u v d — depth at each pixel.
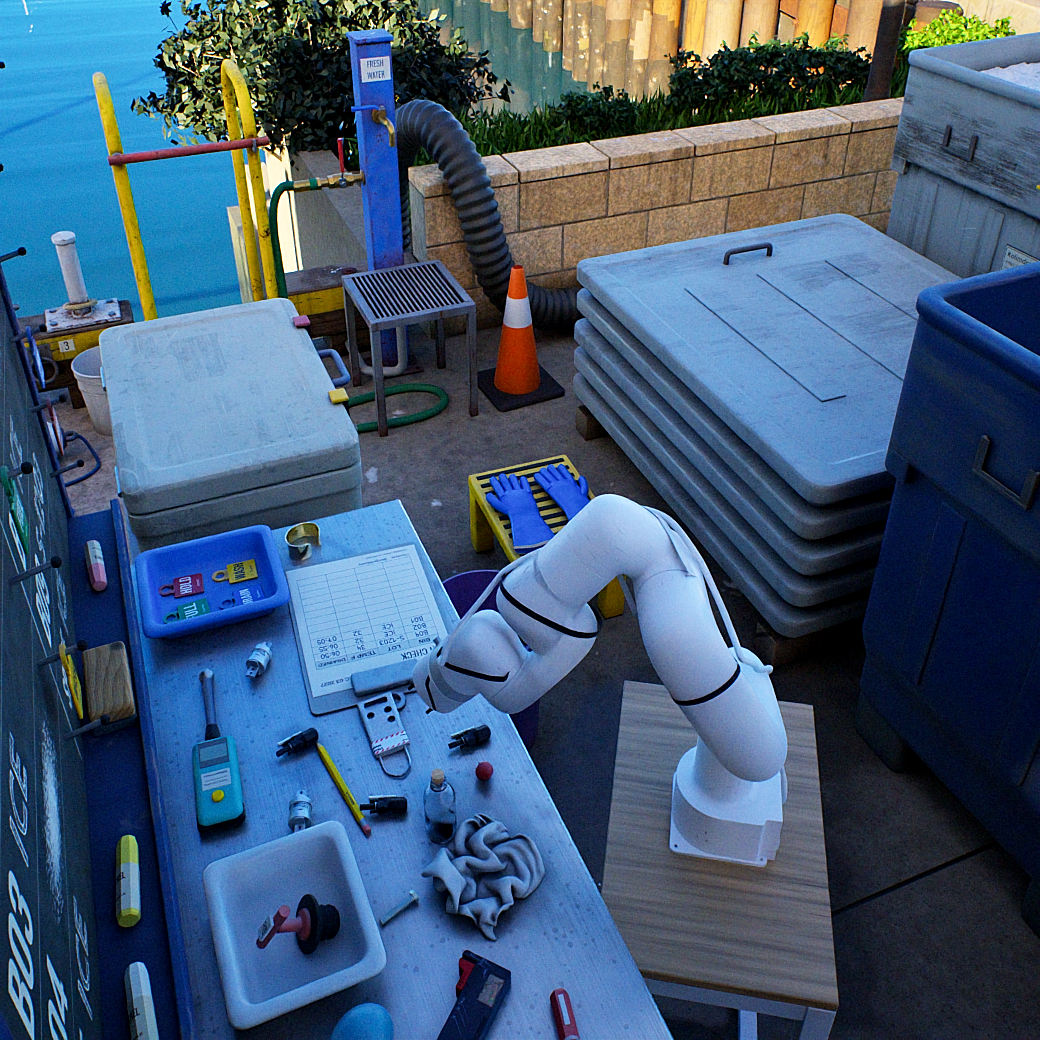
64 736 1.023
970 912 2.164
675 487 3.056
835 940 2.116
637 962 1.245
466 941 1.151
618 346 3.181
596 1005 1.093
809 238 3.521
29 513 1.121
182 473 1.825
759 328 2.981
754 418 2.589
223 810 1.263
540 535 2.750
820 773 2.455
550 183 4.052
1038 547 1.816
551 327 4.127
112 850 1.040
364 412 3.767
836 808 2.375
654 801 1.433
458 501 3.329
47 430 1.411
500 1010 1.089
